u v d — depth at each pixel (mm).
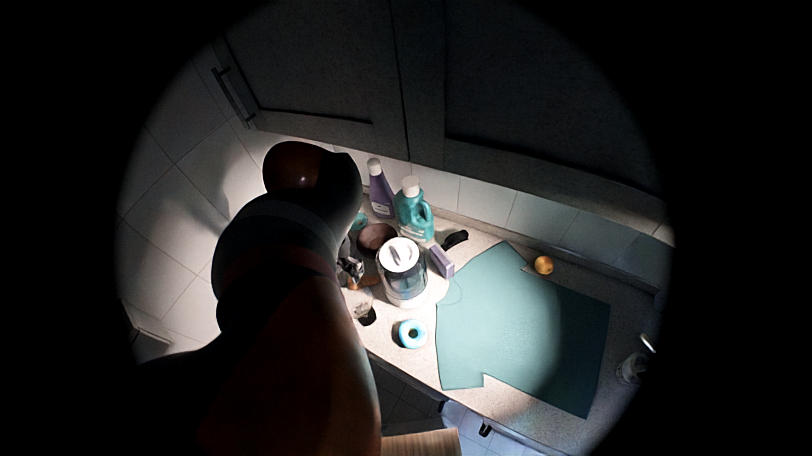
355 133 493
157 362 130
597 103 248
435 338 813
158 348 555
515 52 256
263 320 144
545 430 620
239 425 96
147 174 535
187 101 554
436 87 335
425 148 434
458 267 943
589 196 338
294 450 95
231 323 151
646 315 722
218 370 115
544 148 331
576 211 723
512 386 699
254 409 102
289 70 448
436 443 648
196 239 717
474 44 272
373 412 136
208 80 577
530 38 235
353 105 447
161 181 574
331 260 266
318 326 148
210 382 109
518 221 888
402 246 739
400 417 1461
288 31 374
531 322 788
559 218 779
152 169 542
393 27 298
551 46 230
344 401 120
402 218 948
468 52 284
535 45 239
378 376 1613
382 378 1603
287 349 129
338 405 116
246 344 129
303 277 183
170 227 636
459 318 834
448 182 919
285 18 353
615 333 719
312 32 358
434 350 795
